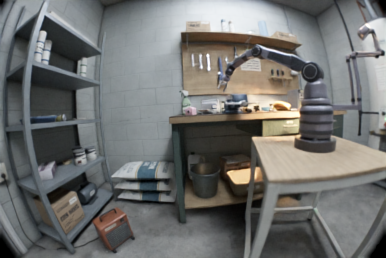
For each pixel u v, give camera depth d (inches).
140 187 44.42
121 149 59.66
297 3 49.99
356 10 24.58
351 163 9.10
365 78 33.71
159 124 59.22
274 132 33.28
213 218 36.97
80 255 17.26
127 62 56.88
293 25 56.60
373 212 13.27
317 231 20.43
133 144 59.61
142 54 56.80
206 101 46.68
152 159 60.26
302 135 18.30
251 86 58.06
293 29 56.81
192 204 36.32
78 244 20.37
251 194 32.22
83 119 36.43
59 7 25.22
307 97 17.22
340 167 9.32
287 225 27.08
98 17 50.90
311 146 15.73
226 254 22.70
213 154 60.63
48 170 21.43
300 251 17.19
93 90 56.61
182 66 57.65
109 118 58.53
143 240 27.58
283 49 57.71
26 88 14.23
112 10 54.14
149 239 28.21
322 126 14.90
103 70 56.78
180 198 34.71
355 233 12.42
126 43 56.12
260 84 58.07
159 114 58.92
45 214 18.58
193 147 60.22
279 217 31.36
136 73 57.39
